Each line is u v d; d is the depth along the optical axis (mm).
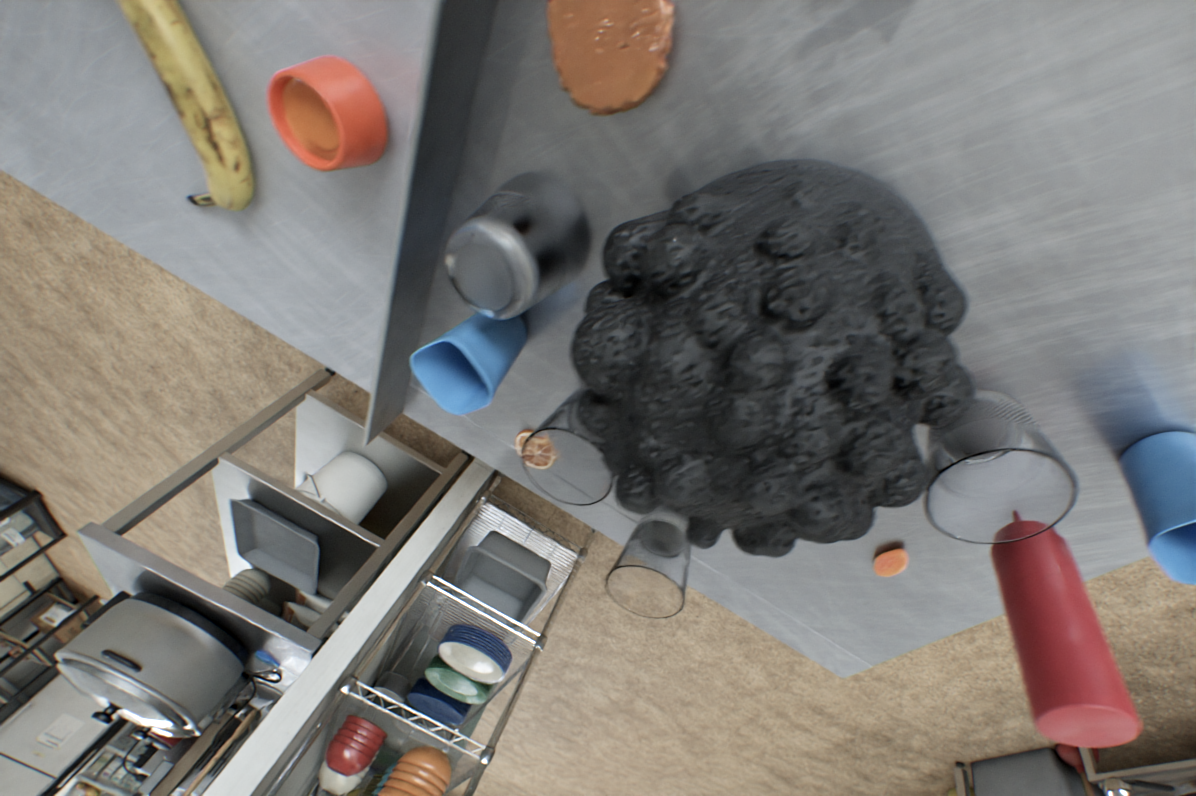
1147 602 1551
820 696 2399
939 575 553
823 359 264
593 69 330
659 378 275
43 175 547
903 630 626
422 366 449
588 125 372
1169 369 367
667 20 306
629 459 354
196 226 533
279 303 569
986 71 297
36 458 3175
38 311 2189
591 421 350
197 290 1838
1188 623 1558
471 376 489
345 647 1408
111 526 1329
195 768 2005
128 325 2078
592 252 432
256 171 472
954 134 318
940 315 289
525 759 4309
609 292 346
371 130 385
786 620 676
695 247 276
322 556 1776
